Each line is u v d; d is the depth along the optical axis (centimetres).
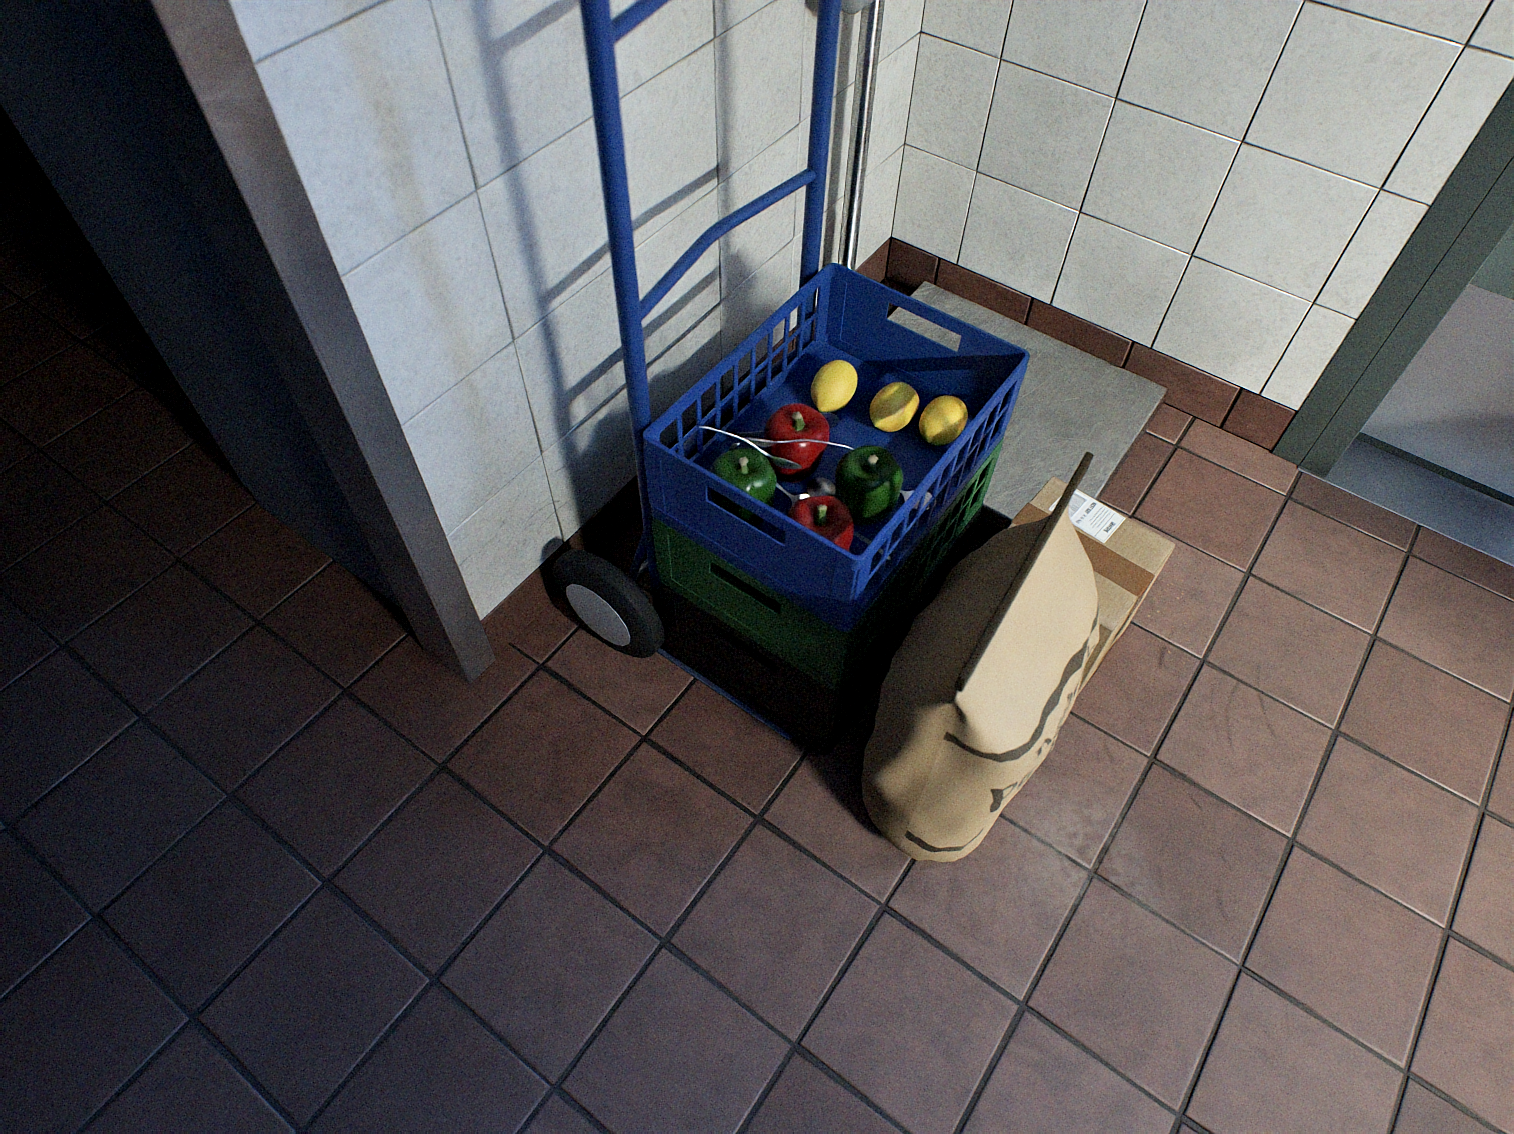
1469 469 169.7
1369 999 122.5
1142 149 155.3
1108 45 148.0
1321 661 151.7
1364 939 126.8
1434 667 151.7
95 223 117.7
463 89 93.2
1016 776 109.5
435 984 122.1
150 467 171.8
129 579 157.5
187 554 161.0
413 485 114.7
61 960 123.0
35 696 144.8
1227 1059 118.2
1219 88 142.7
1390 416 171.9
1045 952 125.3
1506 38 119.7
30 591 155.9
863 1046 118.5
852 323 135.0
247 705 144.5
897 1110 114.4
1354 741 143.9
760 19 126.3
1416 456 174.0
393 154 90.3
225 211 84.3
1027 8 151.5
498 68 95.5
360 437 104.0
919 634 109.7
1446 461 171.2
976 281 191.9
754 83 132.1
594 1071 116.4
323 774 138.2
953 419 125.6
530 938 125.3
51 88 97.5
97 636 151.1
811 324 136.7
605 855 131.9
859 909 128.2
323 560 160.3
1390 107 131.7
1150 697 147.5
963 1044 118.8
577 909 127.6
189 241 102.7
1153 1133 113.5
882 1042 118.8
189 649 150.0
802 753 141.4
